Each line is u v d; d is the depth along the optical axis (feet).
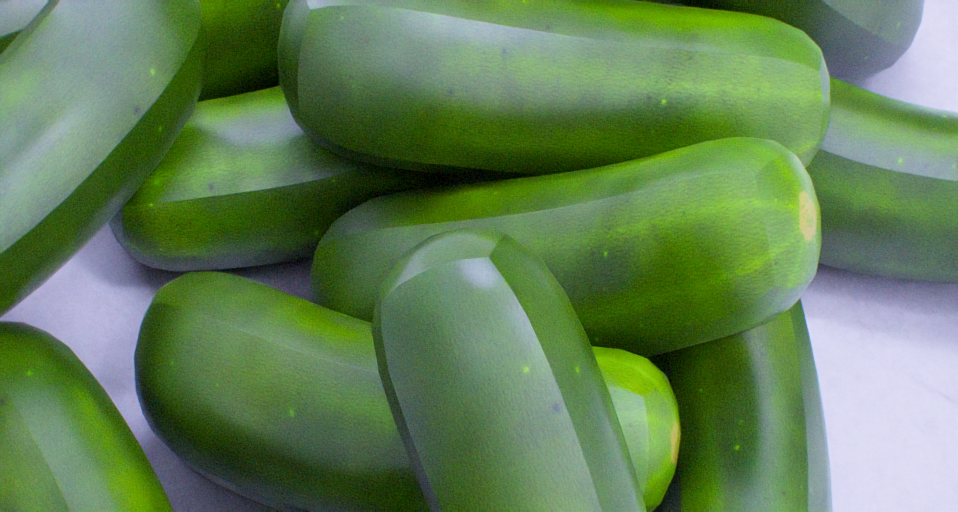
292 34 1.414
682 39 1.450
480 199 1.444
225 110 1.567
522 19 1.438
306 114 1.425
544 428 1.154
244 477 1.405
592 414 1.176
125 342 1.592
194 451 1.423
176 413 1.418
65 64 1.406
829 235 1.576
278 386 1.373
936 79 1.799
